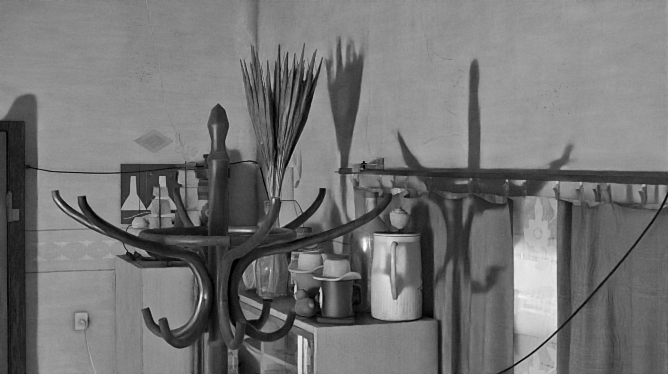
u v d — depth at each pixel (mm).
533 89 1964
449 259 2166
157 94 3485
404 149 2497
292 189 3267
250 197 3619
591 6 1790
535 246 1900
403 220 2196
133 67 3452
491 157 2112
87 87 3396
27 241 3338
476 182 2171
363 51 2728
